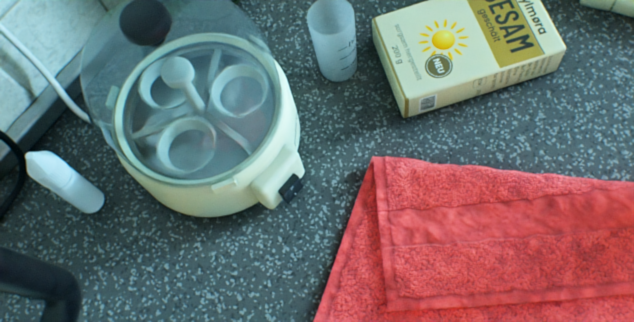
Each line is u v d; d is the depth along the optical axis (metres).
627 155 0.493
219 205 0.474
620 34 0.539
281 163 0.464
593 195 0.464
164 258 0.494
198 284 0.483
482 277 0.456
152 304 0.480
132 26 0.368
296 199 0.504
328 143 0.522
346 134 0.524
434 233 0.473
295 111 0.502
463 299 0.451
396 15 0.527
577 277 0.450
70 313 0.411
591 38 0.540
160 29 0.369
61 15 0.527
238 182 0.452
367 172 0.503
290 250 0.487
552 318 0.444
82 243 0.506
